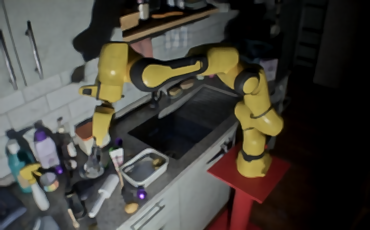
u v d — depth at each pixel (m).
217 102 1.881
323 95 3.676
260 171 1.378
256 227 1.955
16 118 1.133
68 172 1.231
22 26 0.770
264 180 1.361
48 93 1.227
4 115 1.082
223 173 1.417
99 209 1.091
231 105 1.844
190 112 1.848
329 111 3.316
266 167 1.428
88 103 1.439
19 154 1.074
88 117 1.474
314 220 1.978
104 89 0.780
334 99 3.575
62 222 1.029
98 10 0.972
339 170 2.424
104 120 0.747
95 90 0.783
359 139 2.805
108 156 1.378
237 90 0.976
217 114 1.786
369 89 3.333
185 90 1.967
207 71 0.891
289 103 3.474
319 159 2.573
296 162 2.557
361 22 3.051
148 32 1.299
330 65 3.568
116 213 1.075
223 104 1.855
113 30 1.060
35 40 0.821
